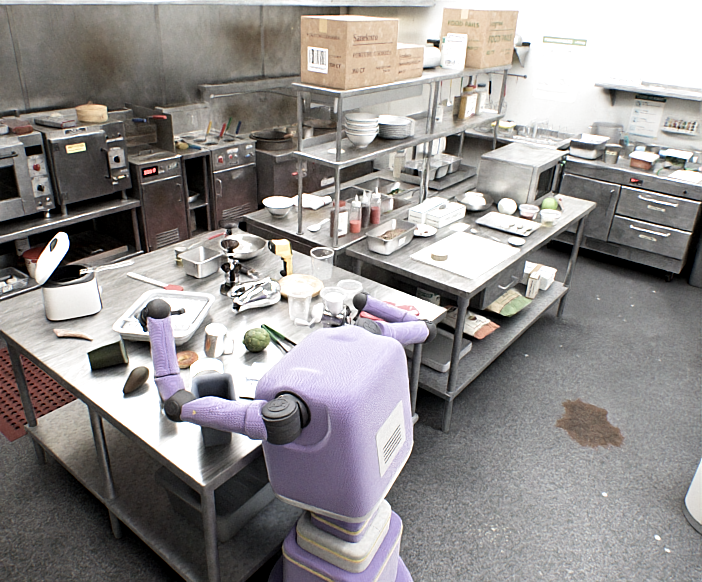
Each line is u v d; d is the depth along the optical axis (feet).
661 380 12.209
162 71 17.093
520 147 13.275
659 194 15.424
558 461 9.965
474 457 9.957
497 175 12.466
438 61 12.009
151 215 15.209
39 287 13.516
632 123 17.543
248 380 6.922
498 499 9.161
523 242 10.738
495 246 10.562
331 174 19.463
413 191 13.075
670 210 15.379
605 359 12.835
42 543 8.113
